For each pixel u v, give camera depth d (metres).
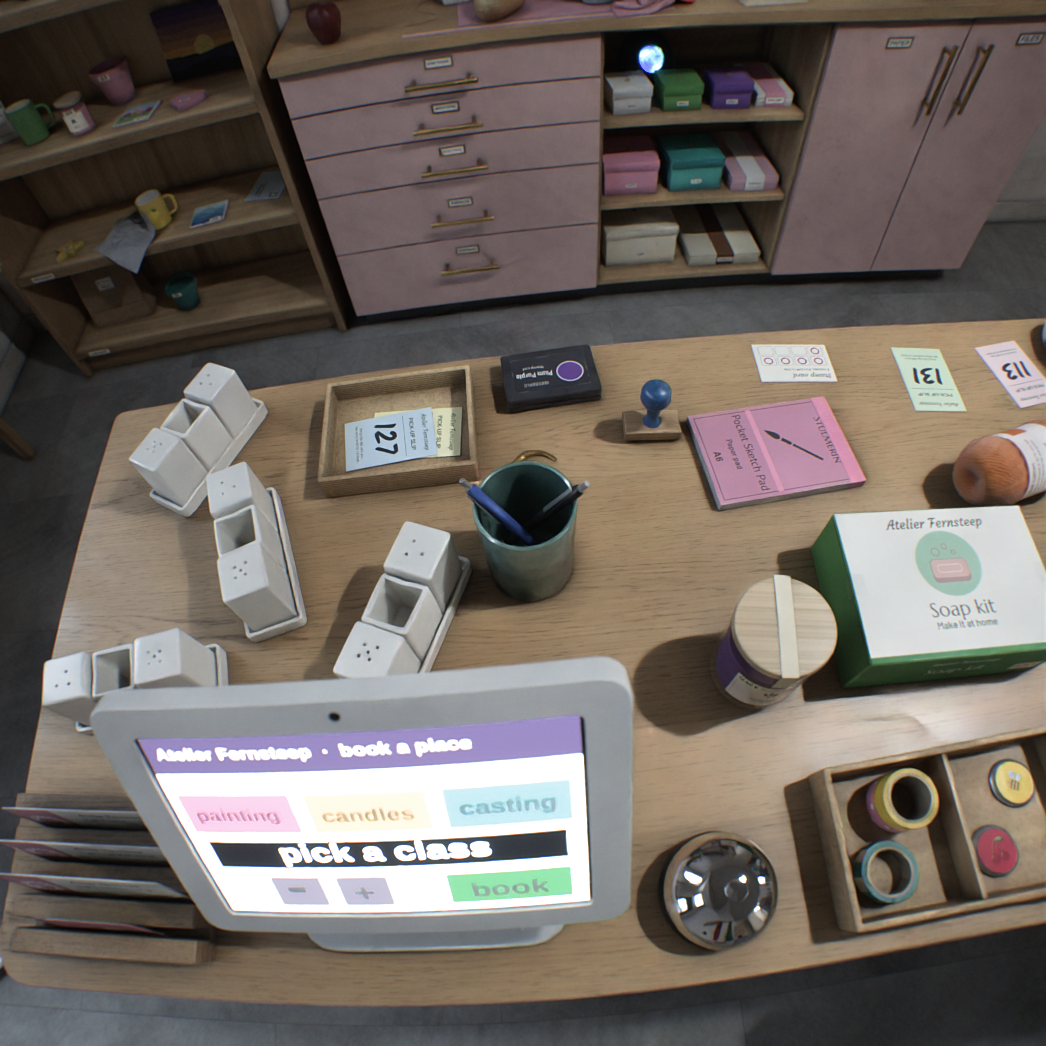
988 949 1.055
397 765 0.302
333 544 0.602
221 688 0.297
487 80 1.362
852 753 0.461
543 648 0.533
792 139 1.564
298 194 1.641
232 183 1.834
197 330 2.014
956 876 0.401
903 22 1.234
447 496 0.616
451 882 0.340
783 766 0.464
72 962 0.431
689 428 0.624
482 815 0.315
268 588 0.507
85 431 2.003
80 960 0.432
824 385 0.640
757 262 1.920
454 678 0.287
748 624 0.428
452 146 1.505
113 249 1.732
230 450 0.657
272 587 0.513
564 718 0.289
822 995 1.061
